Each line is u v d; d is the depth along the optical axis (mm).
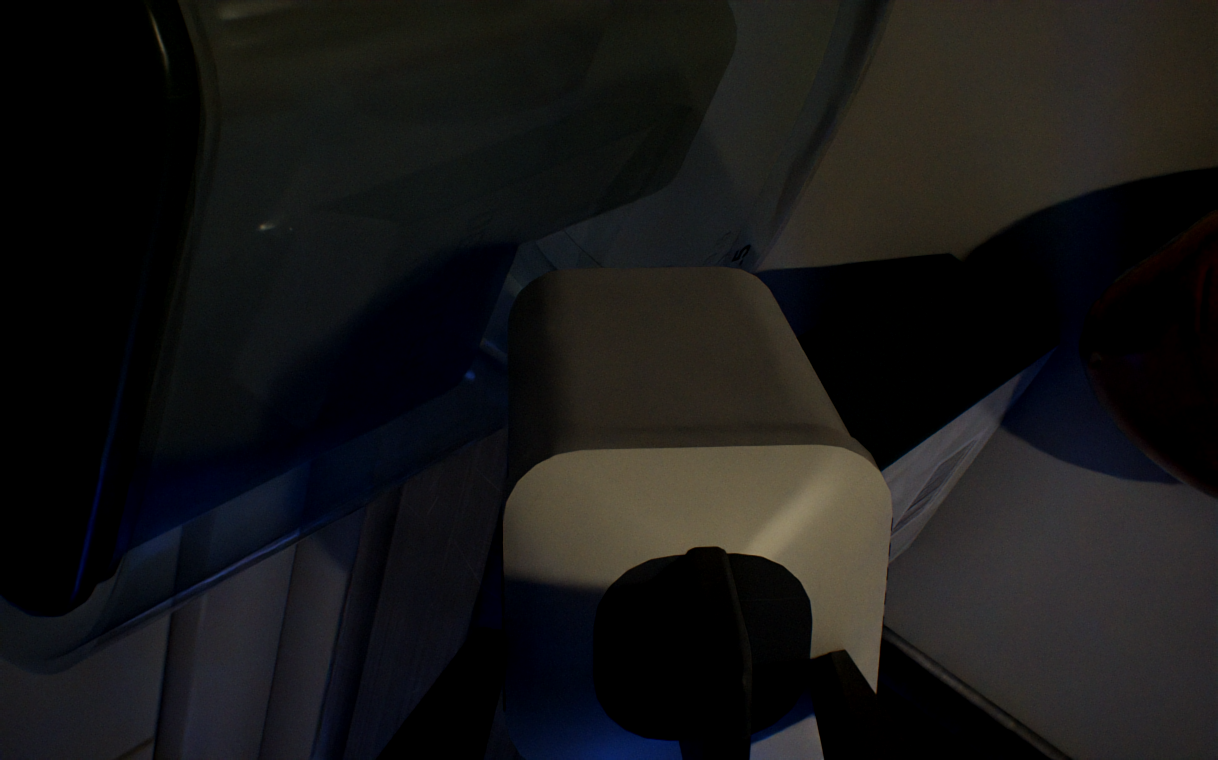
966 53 425
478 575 624
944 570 485
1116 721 465
